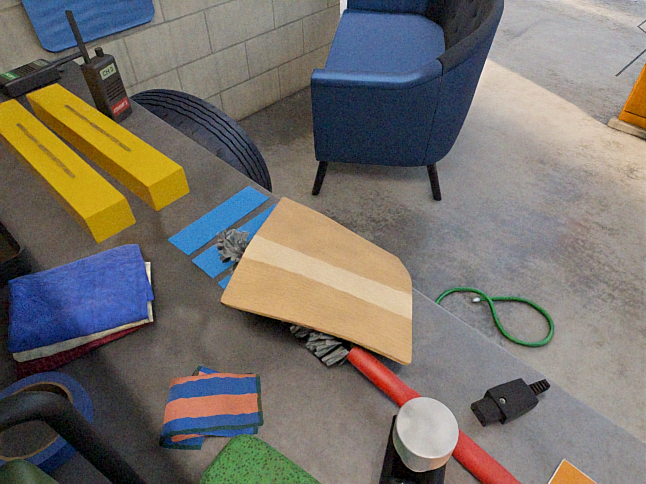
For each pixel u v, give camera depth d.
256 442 0.430
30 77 0.981
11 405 0.276
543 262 1.819
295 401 0.498
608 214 2.003
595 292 1.712
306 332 0.513
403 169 2.253
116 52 1.929
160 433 0.477
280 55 2.575
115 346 0.550
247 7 2.271
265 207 0.719
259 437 0.472
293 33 2.563
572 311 1.655
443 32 2.335
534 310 1.662
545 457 0.453
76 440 0.325
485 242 1.901
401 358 0.479
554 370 1.497
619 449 0.457
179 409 0.472
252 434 0.473
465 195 2.109
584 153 2.315
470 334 0.552
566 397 0.495
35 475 0.279
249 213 0.710
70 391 0.486
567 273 1.778
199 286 0.611
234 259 0.562
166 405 0.483
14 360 0.540
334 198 2.112
